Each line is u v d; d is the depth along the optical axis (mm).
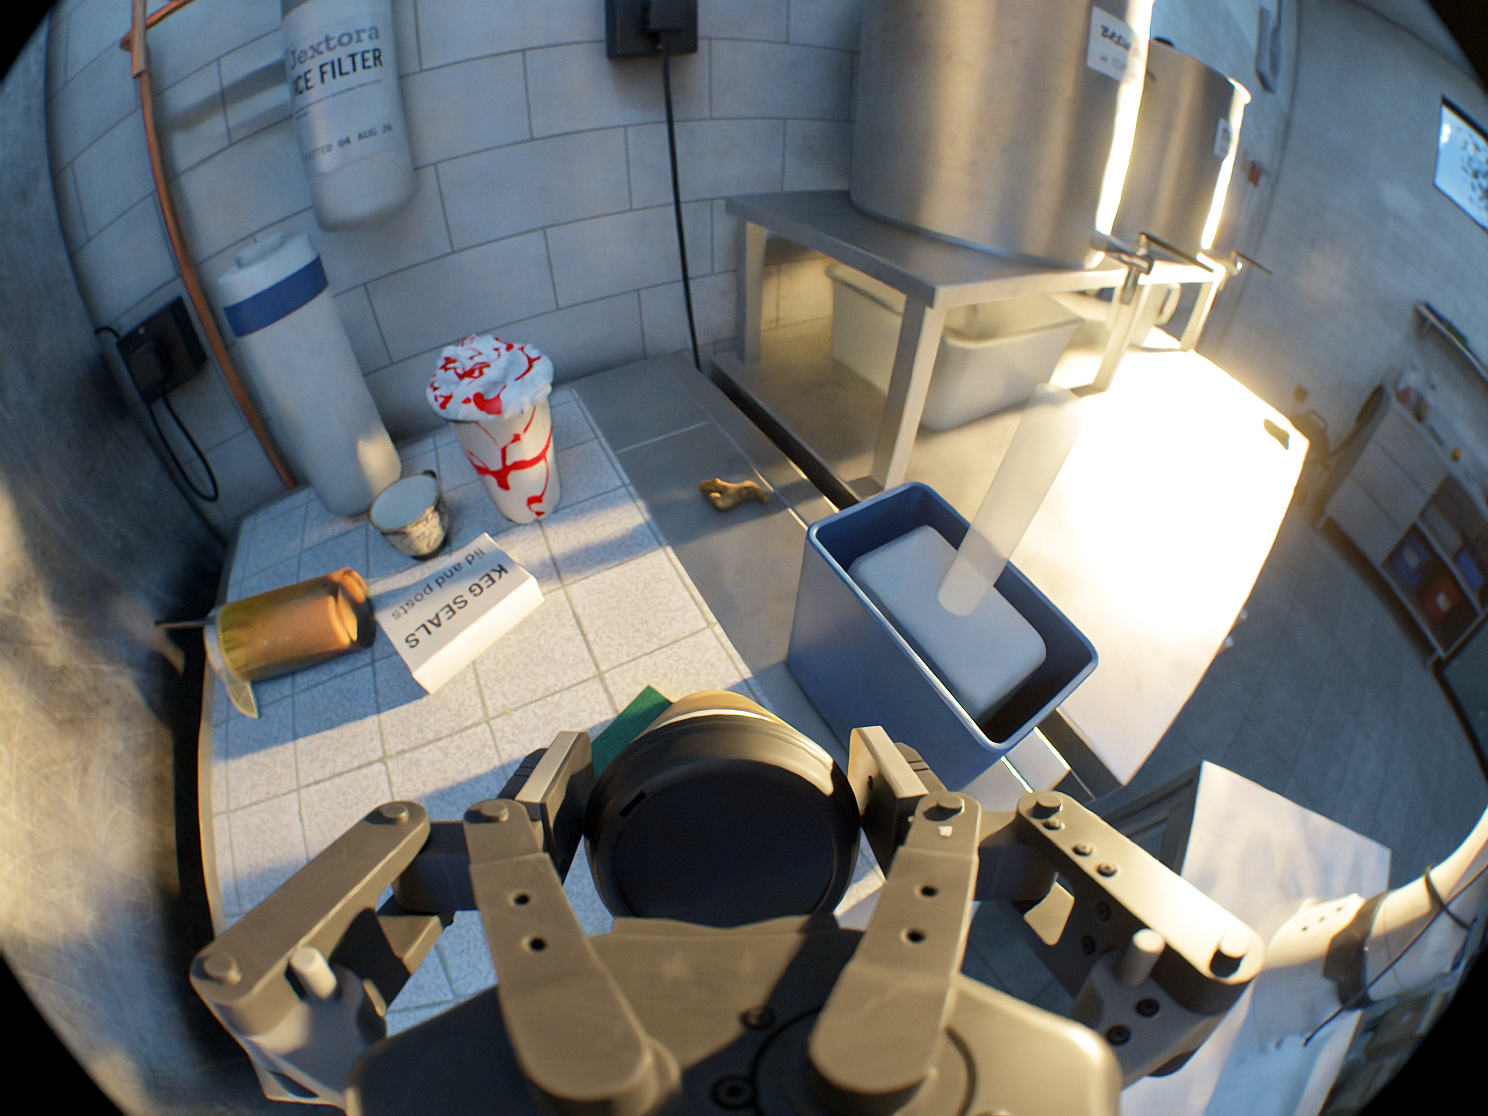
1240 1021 153
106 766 144
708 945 53
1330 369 1605
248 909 170
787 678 331
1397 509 1132
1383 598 1320
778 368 643
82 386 193
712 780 99
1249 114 940
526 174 430
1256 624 1337
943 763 199
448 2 263
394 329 459
